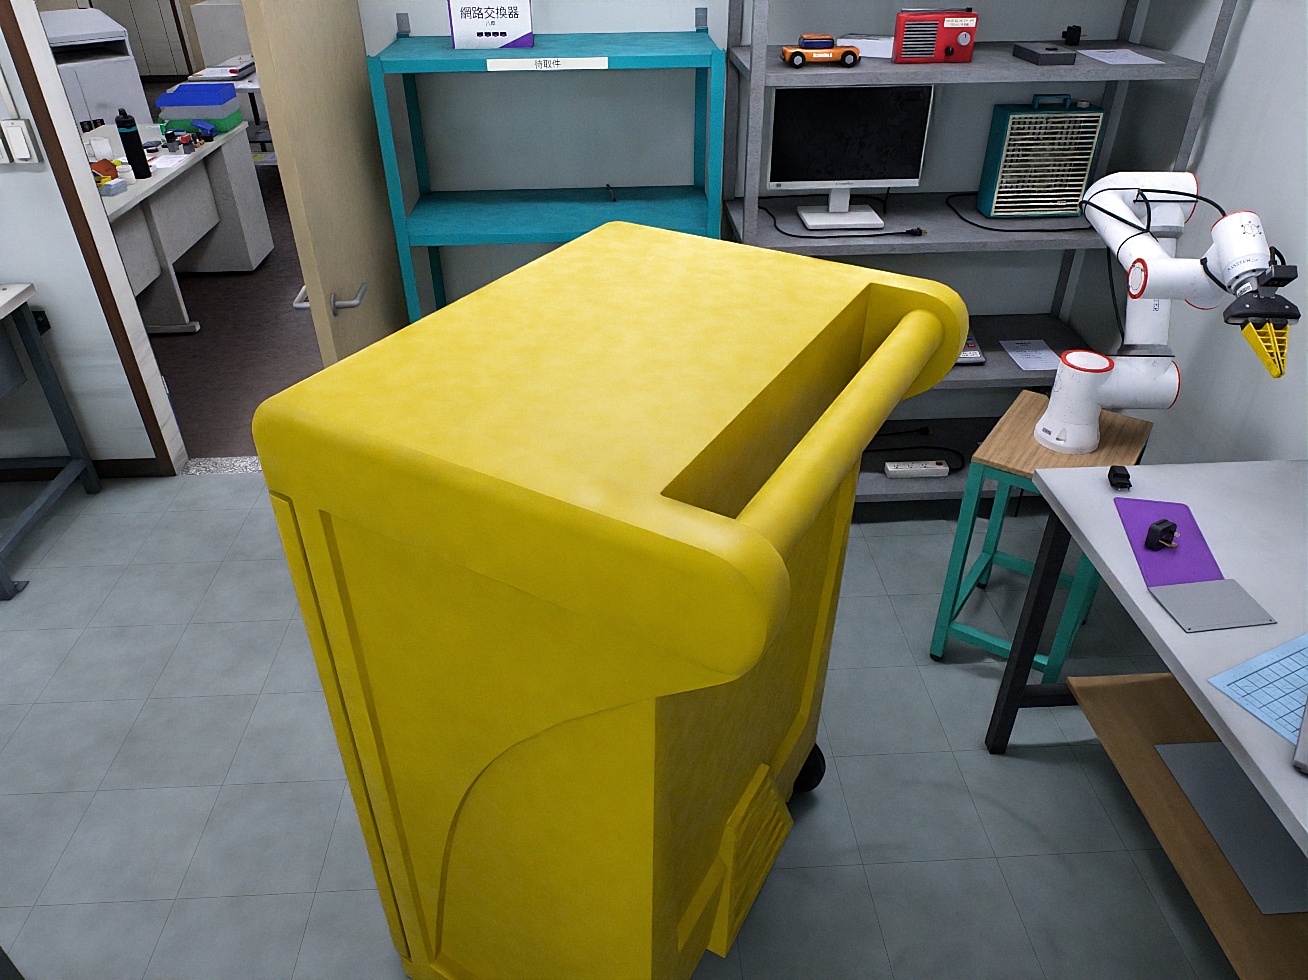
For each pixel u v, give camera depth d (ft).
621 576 2.970
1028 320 10.302
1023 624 6.735
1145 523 5.634
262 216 17.317
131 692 8.111
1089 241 8.356
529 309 4.304
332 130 7.251
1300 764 4.039
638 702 3.440
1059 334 9.977
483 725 3.979
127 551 9.846
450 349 3.939
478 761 4.159
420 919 5.381
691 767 4.290
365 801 4.892
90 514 10.437
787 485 3.257
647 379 3.719
